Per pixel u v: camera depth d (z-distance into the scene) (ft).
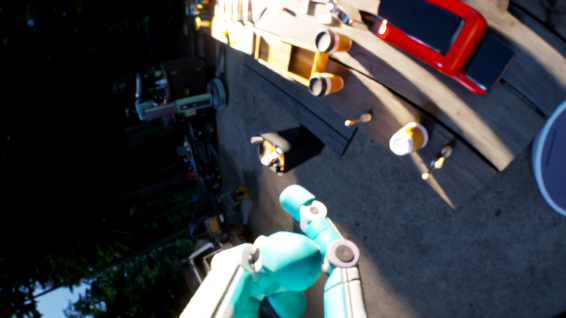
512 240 2.008
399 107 1.373
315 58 1.865
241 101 9.243
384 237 4.775
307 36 1.844
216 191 22.762
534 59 0.462
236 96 9.537
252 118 8.877
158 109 8.591
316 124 3.622
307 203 0.333
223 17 3.061
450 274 3.265
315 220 0.302
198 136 13.981
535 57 0.451
